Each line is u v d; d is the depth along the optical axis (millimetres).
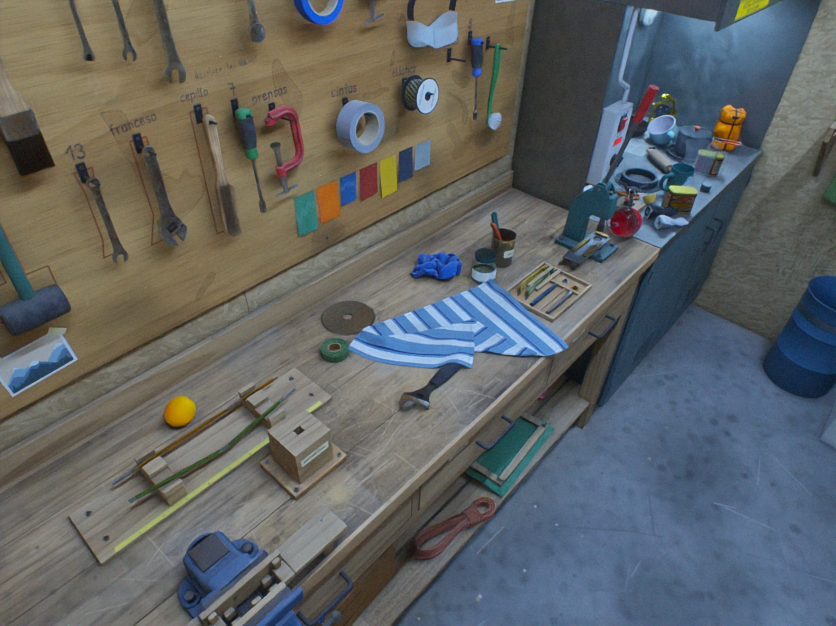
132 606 977
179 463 1189
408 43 1435
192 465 1143
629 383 2637
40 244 993
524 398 1540
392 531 1257
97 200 995
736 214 2718
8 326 941
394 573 1758
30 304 960
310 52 1230
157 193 1071
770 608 1863
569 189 2019
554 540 2037
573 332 1560
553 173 2033
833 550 2021
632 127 1579
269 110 1218
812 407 2544
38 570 1020
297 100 1263
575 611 1848
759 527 2088
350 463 1213
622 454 2330
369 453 1234
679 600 1880
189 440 1235
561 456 2317
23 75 860
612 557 1992
